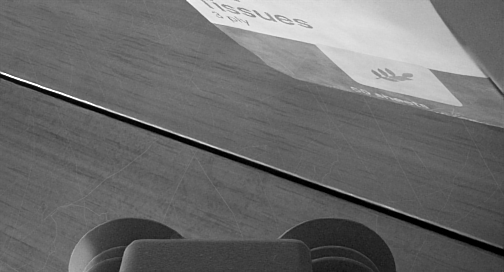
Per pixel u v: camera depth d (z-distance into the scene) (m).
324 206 0.386
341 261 0.226
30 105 0.490
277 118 0.411
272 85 0.418
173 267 0.158
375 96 0.387
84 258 0.239
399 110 0.383
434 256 0.357
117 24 0.477
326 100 0.402
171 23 0.459
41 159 0.474
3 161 0.486
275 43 0.366
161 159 0.436
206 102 0.434
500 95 0.321
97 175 0.452
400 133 0.380
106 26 0.481
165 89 0.448
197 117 0.433
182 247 0.164
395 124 0.382
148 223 0.237
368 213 0.376
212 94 0.433
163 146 0.438
